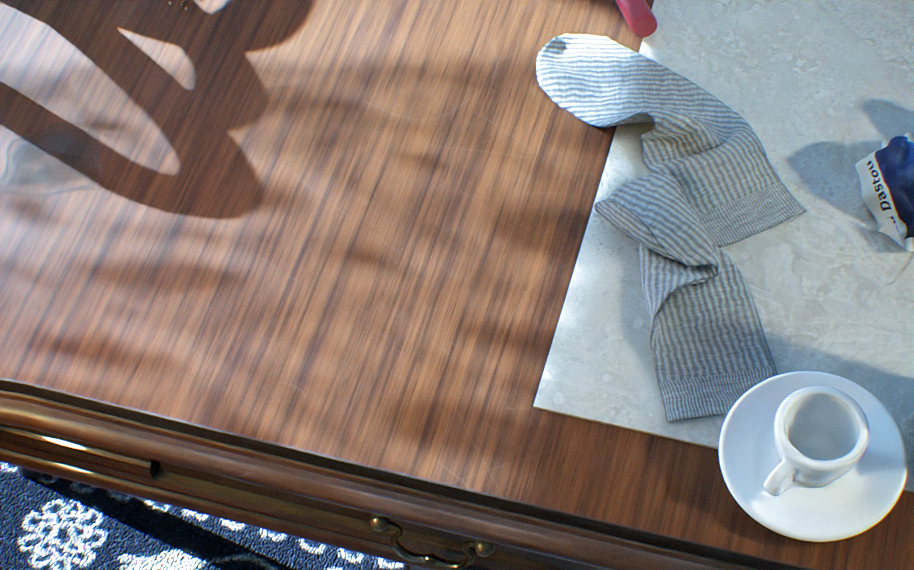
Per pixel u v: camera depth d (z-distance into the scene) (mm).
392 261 1256
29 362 1207
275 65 1374
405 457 1159
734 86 1352
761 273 1243
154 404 1186
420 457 1159
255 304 1235
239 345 1214
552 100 1348
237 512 1286
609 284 1239
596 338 1211
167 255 1262
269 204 1289
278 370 1201
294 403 1185
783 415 1103
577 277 1243
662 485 1144
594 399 1181
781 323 1217
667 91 1344
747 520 1127
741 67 1364
